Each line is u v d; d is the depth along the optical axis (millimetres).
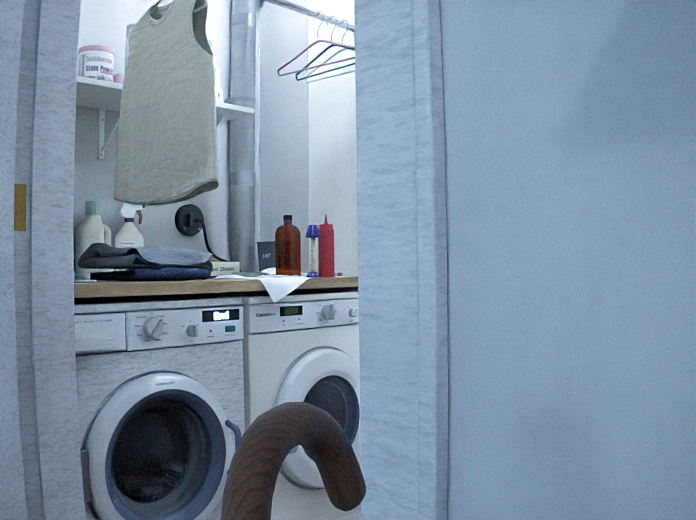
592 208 512
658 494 474
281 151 2824
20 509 1182
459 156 591
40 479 1251
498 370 566
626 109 492
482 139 575
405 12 607
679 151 466
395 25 615
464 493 587
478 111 577
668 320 473
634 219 490
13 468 1177
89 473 1540
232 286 1906
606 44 500
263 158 2897
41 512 1253
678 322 468
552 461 532
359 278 644
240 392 1939
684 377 464
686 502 459
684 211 464
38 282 1260
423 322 587
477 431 579
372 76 633
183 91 1790
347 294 2282
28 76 1251
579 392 518
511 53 555
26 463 1237
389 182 621
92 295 1583
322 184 2673
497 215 567
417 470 601
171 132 1821
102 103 2272
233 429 1819
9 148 1187
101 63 2115
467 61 584
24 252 1250
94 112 2331
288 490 2070
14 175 1196
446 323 594
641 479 483
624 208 495
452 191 596
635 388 488
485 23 571
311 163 2712
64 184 1315
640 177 486
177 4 1826
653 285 480
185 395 1746
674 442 467
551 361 535
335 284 2223
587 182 514
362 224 642
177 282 1769
